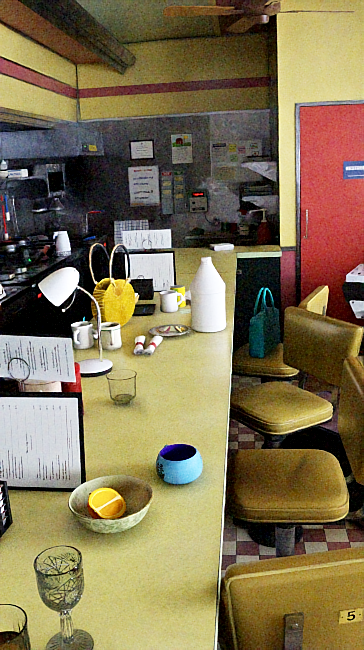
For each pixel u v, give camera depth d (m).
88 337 2.446
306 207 4.835
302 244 4.916
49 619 0.980
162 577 1.071
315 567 1.006
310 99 4.629
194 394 1.913
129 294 2.763
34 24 4.427
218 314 2.574
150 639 0.928
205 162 6.427
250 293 4.830
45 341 1.398
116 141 6.458
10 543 1.190
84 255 5.763
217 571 1.079
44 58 5.261
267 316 3.091
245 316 4.884
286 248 4.944
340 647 1.065
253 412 2.443
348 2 4.420
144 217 6.646
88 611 0.995
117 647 0.915
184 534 1.194
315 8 4.453
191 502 1.307
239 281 4.813
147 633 0.941
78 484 1.367
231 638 1.289
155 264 3.414
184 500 1.316
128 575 1.081
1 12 4.021
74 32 4.360
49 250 5.209
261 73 6.118
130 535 1.199
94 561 1.124
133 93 6.287
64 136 5.430
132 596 1.026
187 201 6.555
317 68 4.565
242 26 4.086
